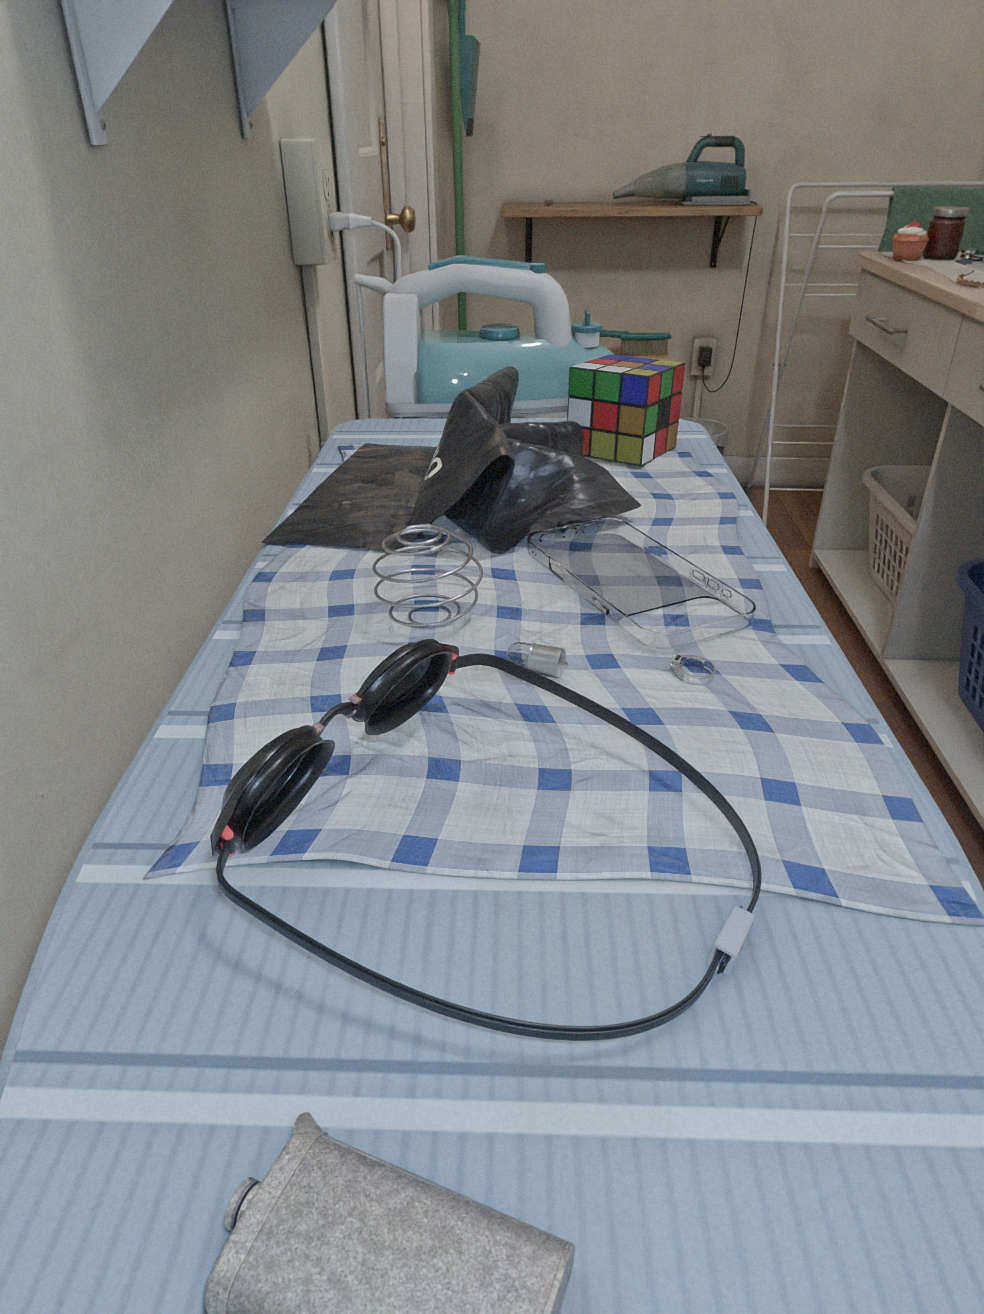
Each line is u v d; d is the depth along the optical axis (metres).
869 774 0.377
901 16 2.412
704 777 0.357
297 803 0.354
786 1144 0.242
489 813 0.359
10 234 0.431
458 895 0.322
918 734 1.858
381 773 0.383
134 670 0.576
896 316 1.927
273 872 0.333
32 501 0.455
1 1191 0.234
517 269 0.851
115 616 0.548
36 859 0.467
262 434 0.832
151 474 0.595
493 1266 0.201
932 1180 0.234
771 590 0.529
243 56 0.732
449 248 2.477
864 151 2.584
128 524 0.563
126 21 0.476
